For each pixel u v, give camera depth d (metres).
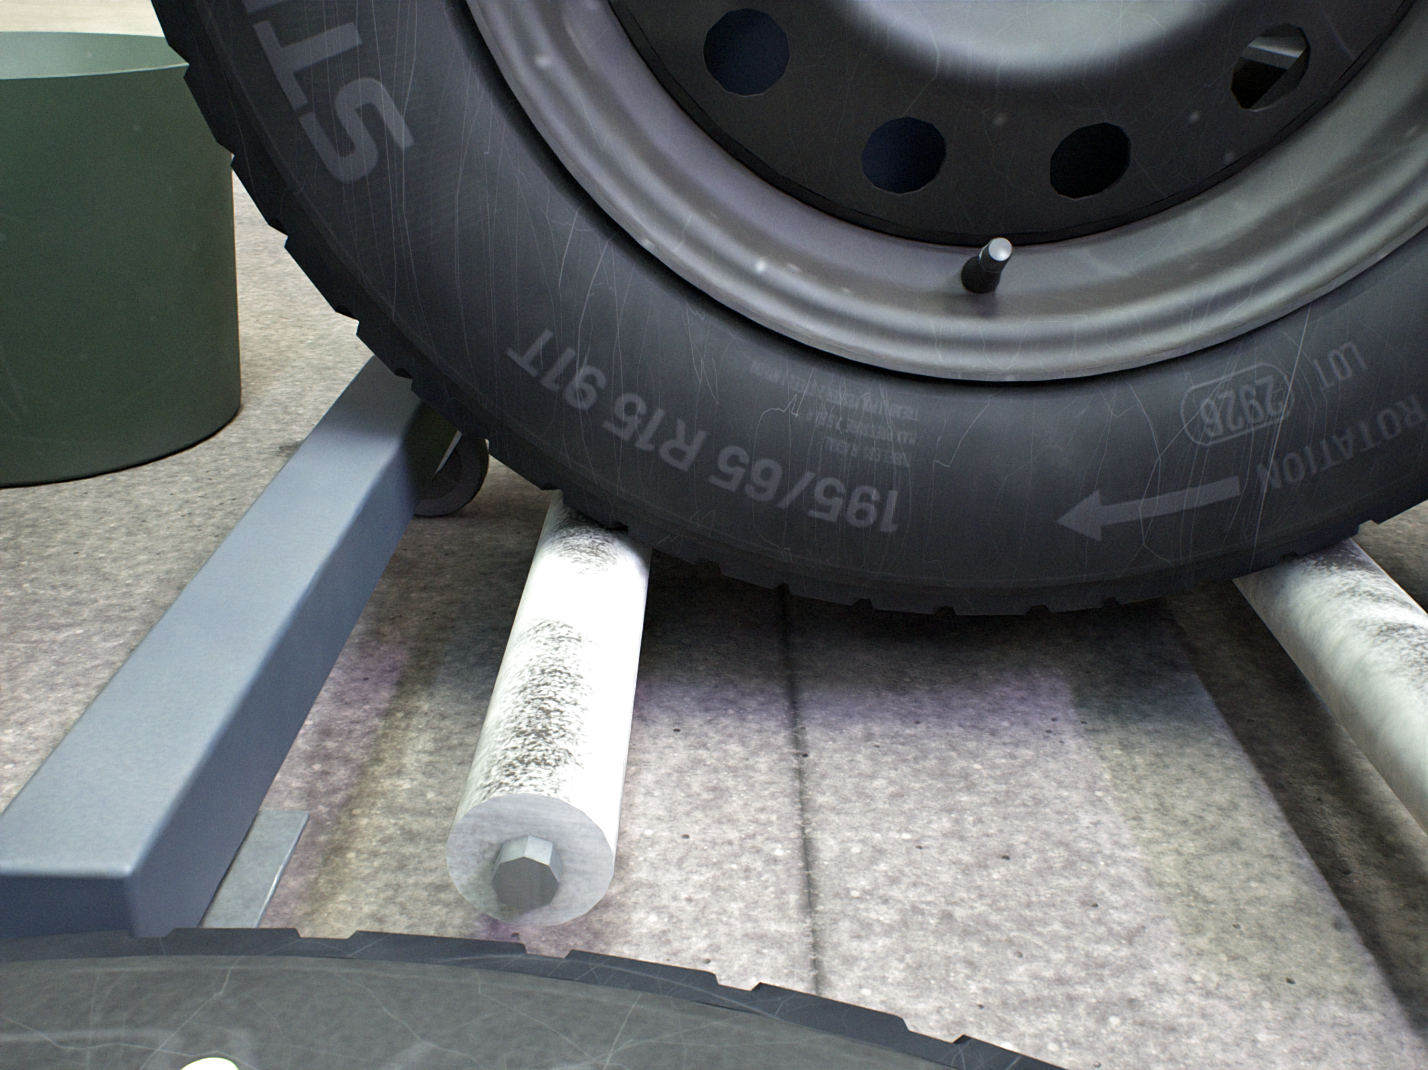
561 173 0.472
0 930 0.298
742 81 0.639
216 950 0.215
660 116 0.497
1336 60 0.488
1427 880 0.505
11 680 0.609
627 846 0.511
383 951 0.216
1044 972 0.455
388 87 0.446
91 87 0.730
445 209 0.463
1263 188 0.505
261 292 1.228
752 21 0.627
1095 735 0.590
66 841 0.298
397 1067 0.180
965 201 0.509
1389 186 0.474
